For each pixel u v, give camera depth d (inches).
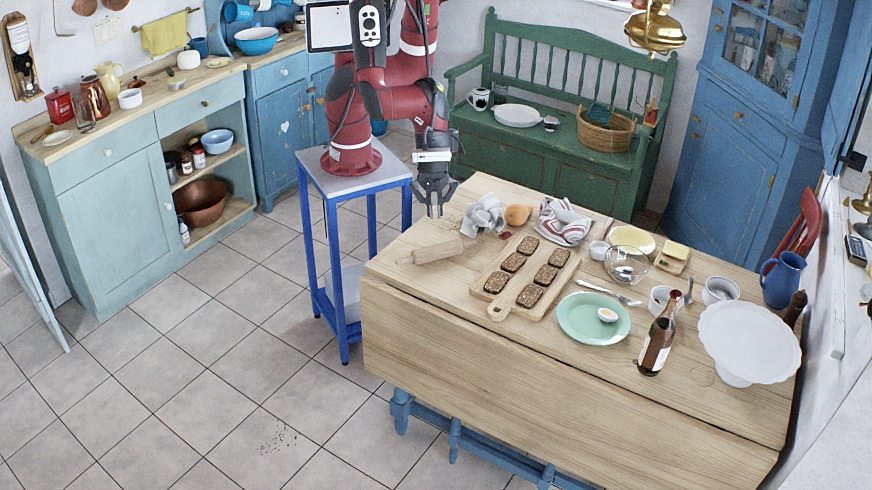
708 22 100.22
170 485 68.86
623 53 111.88
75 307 94.89
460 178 135.36
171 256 100.68
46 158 71.10
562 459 58.64
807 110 75.47
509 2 121.78
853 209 58.44
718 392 48.63
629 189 108.68
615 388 50.71
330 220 73.22
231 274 105.08
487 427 62.76
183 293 100.13
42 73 77.52
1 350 84.10
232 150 108.11
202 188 115.45
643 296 59.40
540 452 60.01
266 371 87.00
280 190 122.20
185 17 96.37
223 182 119.79
